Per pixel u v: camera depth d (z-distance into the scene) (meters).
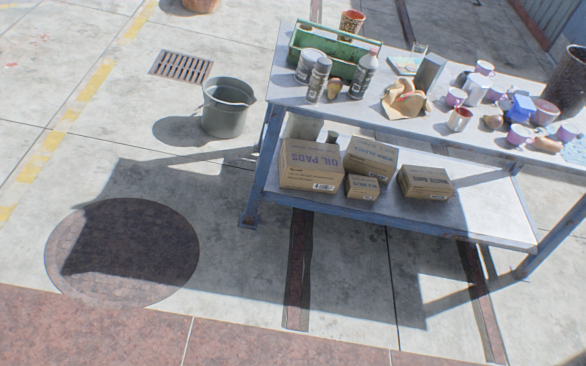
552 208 3.352
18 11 3.671
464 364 2.264
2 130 2.708
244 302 2.246
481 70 2.589
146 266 2.266
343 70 2.247
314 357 2.119
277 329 2.182
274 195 2.475
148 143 2.904
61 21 3.706
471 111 2.324
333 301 2.363
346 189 2.596
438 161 3.027
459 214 2.689
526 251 2.630
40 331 1.929
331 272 2.492
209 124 3.041
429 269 2.665
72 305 2.042
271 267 2.428
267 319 2.207
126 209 2.490
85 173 2.613
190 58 3.734
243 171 2.911
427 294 2.531
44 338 1.912
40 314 1.981
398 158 2.954
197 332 2.081
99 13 3.927
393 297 2.476
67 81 3.171
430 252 2.764
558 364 2.387
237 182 2.828
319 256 2.553
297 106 2.015
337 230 2.724
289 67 2.242
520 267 2.756
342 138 2.977
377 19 5.181
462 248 2.846
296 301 2.310
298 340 2.162
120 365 1.904
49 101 2.982
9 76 3.074
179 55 3.729
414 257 2.706
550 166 2.221
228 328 2.128
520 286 2.726
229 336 2.101
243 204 2.707
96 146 2.785
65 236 2.286
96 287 2.127
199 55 3.795
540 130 2.304
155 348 1.988
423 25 5.355
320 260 2.534
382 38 4.841
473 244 2.894
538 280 2.795
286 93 2.069
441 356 2.272
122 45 3.645
